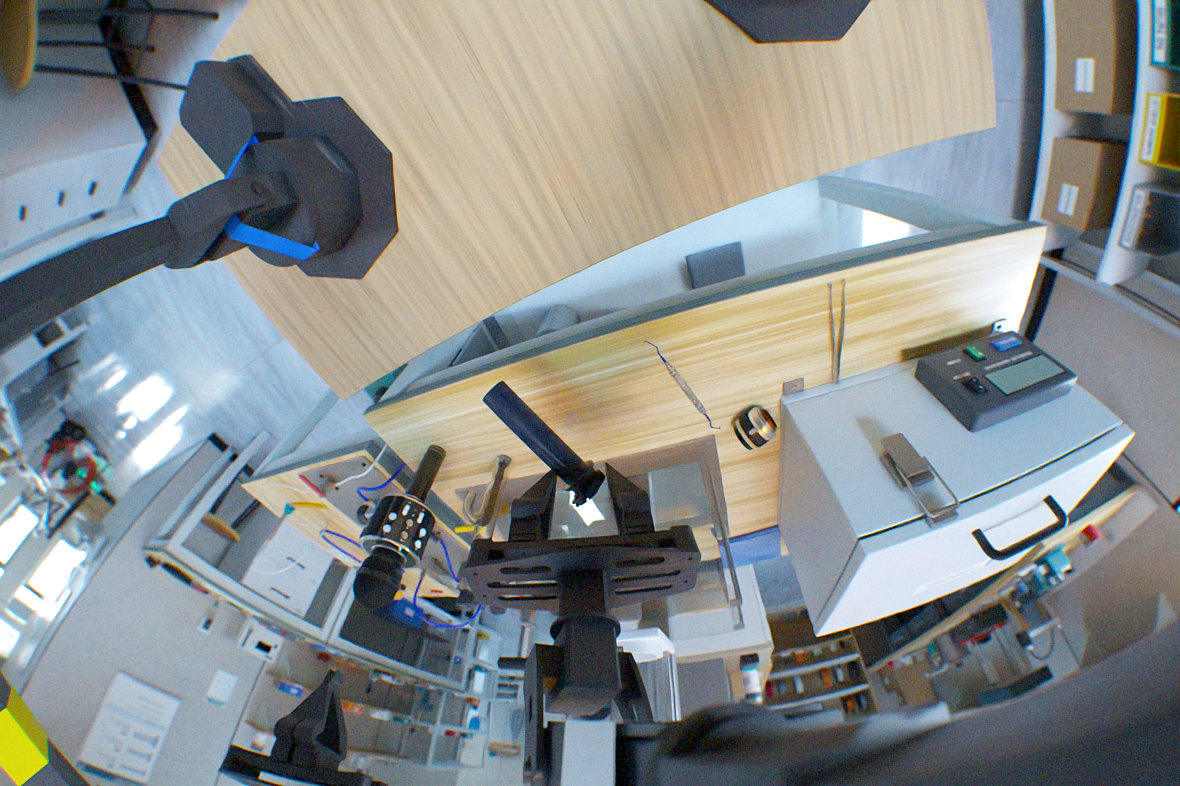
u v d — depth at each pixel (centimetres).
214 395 144.4
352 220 29.2
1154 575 47.2
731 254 85.4
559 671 14.1
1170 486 45.7
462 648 333.1
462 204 31.7
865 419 35.4
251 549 143.3
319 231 25.6
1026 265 29.4
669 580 20.3
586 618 15.8
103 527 152.8
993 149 73.0
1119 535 66.1
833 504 31.3
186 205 13.9
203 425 161.4
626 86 25.3
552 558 18.4
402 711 221.7
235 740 103.8
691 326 37.4
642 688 13.8
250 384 139.3
